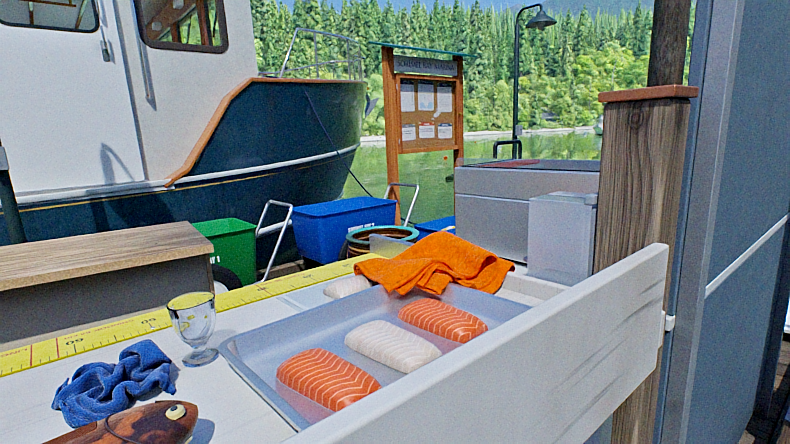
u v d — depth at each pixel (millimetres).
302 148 4105
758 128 929
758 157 974
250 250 2672
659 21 4126
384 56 3673
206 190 3407
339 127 4635
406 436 265
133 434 351
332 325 643
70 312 1350
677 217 637
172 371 544
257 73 3678
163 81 3224
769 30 861
